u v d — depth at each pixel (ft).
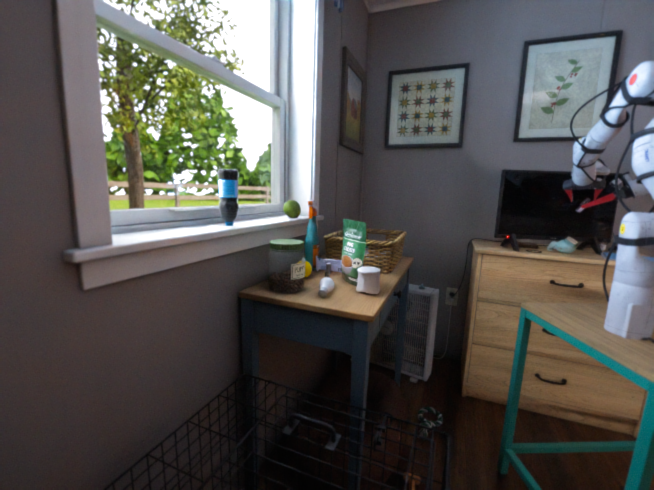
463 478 3.774
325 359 5.716
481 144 5.835
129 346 2.093
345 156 5.726
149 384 2.266
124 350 2.062
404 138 6.319
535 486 3.216
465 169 5.999
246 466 3.344
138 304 2.130
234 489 3.384
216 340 2.906
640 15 4.740
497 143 5.733
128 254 1.991
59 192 1.639
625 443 3.813
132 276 2.029
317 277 3.678
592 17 4.963
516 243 4.852
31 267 1.554
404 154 6.387
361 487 3.290
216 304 2.862
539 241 5.702
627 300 2.629
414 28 5.979
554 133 5.367
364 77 6.094
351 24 5.403
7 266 1.466
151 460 2.336
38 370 1.618
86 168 1.712
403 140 6.332
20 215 1.495
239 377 3.080
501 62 5.527
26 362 1.567
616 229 5.244
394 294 3.847
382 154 6.555
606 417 4.621
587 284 4.432
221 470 2.959
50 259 1.628
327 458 3.453
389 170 6.548
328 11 4.497
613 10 4.852
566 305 3.429
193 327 2.622
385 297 3.044
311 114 4.330
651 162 2.561
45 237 1.599
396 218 6.636
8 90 1.410
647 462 2.103
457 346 6.533
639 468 2.141
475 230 6.086
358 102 6.067
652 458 2.099
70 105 1.611
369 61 6.383
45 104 1.545
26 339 1.559
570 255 4.594
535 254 4.600
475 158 5.907
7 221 1.452
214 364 2.908
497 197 5.860
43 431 1.660
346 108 5.309
